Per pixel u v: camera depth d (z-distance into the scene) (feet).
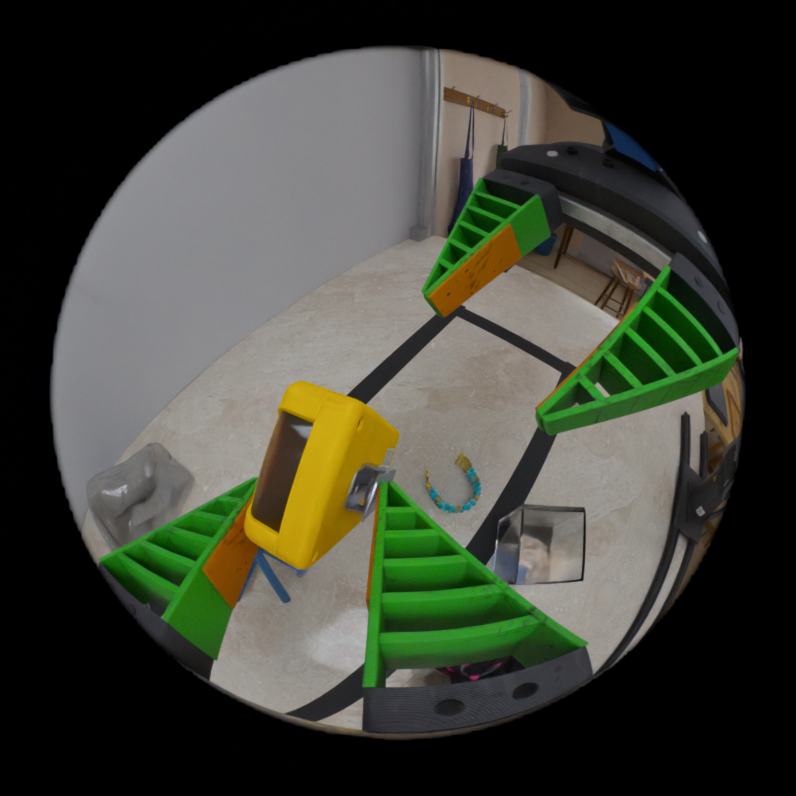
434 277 0.352
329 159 1.285
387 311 1.718
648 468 1.064
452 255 0.364
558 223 0.331
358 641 0.718
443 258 0.353
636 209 0.191
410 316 1.689
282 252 1.485
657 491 0.979
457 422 1.261
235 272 1.302
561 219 0.327
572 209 0.292
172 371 1.247
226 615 0.165
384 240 2.160
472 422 1.261
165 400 1.275
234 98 0.514
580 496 1.026
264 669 0.584
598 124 3.848
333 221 1.643
